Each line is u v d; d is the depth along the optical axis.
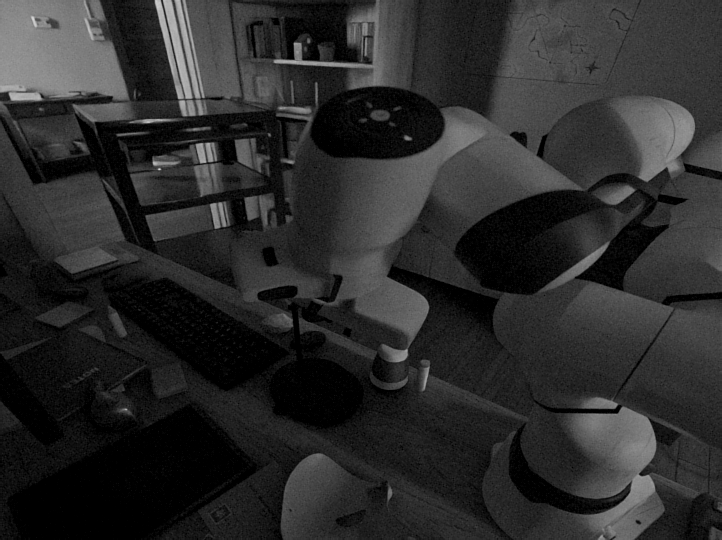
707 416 0.288
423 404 0.678
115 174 1.517
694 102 1.475
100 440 0.602
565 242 0.239
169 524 0.493
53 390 0.655
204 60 1.994
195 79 2.024
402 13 1.729
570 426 0.377
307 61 1.919
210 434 0.607
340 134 0.213
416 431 0.630
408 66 1.920
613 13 1.471
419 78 1.979
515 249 0.243
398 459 0.587
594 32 1.527
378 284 0.345
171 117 1.527
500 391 1.597
